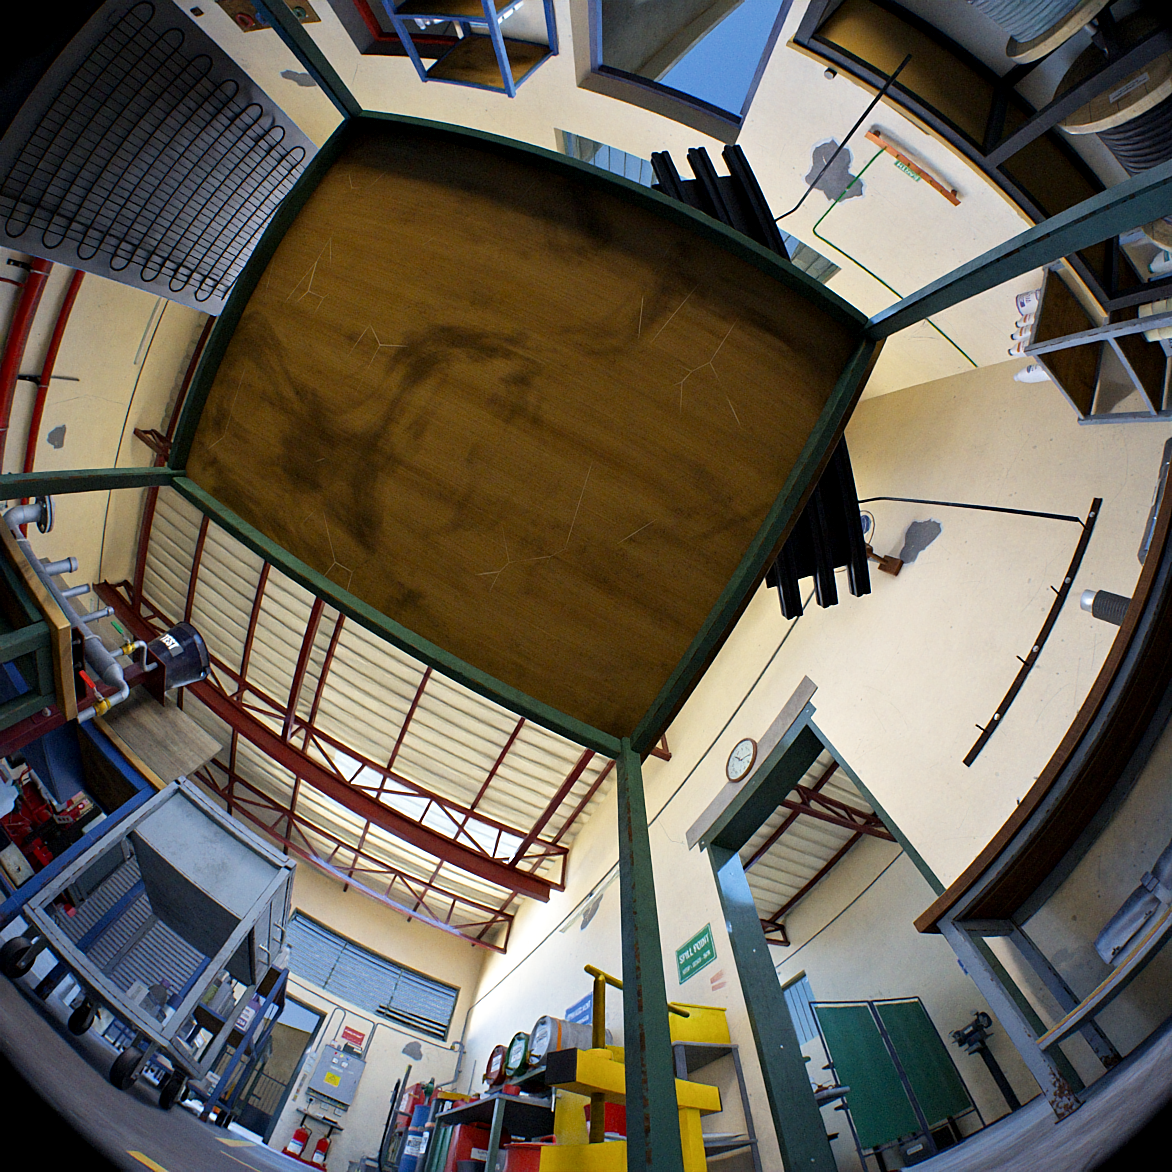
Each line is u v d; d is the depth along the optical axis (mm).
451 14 841
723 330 600
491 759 4659
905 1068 1577
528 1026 2757
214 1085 588
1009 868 653
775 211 1990
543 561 661
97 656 732
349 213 553
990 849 657
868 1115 1167
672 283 587
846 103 1029
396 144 527
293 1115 1533
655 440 630
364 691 4449
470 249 575
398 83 1737
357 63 1506
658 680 694
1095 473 1116
